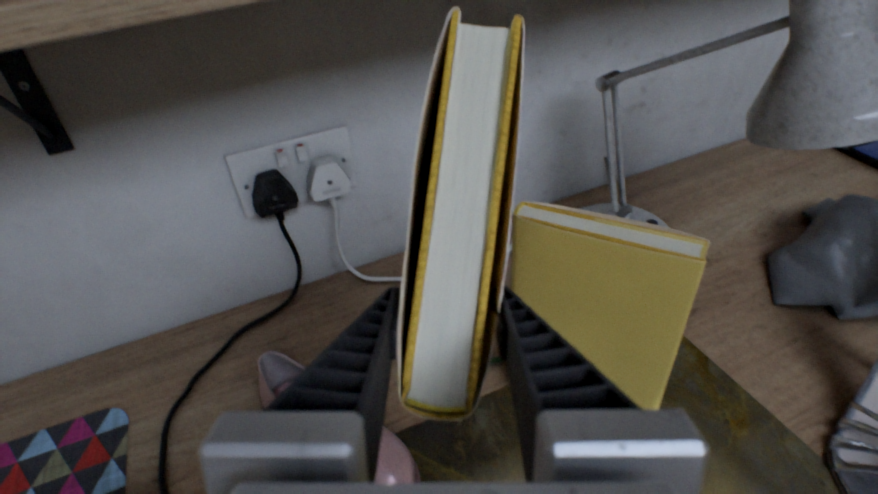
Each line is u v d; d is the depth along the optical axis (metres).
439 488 0.084
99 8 0.301
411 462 0.460
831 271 0.618
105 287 0.631
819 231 0.637
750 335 0.595
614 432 0.093
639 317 0.421
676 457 0.090
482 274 0.170
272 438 0.094
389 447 0.459
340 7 0.566
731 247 0.715
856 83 0.417
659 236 0.398
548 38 0.691
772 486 0.461
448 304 0.170
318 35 0.572
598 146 0.835
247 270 0.699
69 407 0.589
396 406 0.558
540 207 0.436
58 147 0.524
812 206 0.750
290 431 0.096
